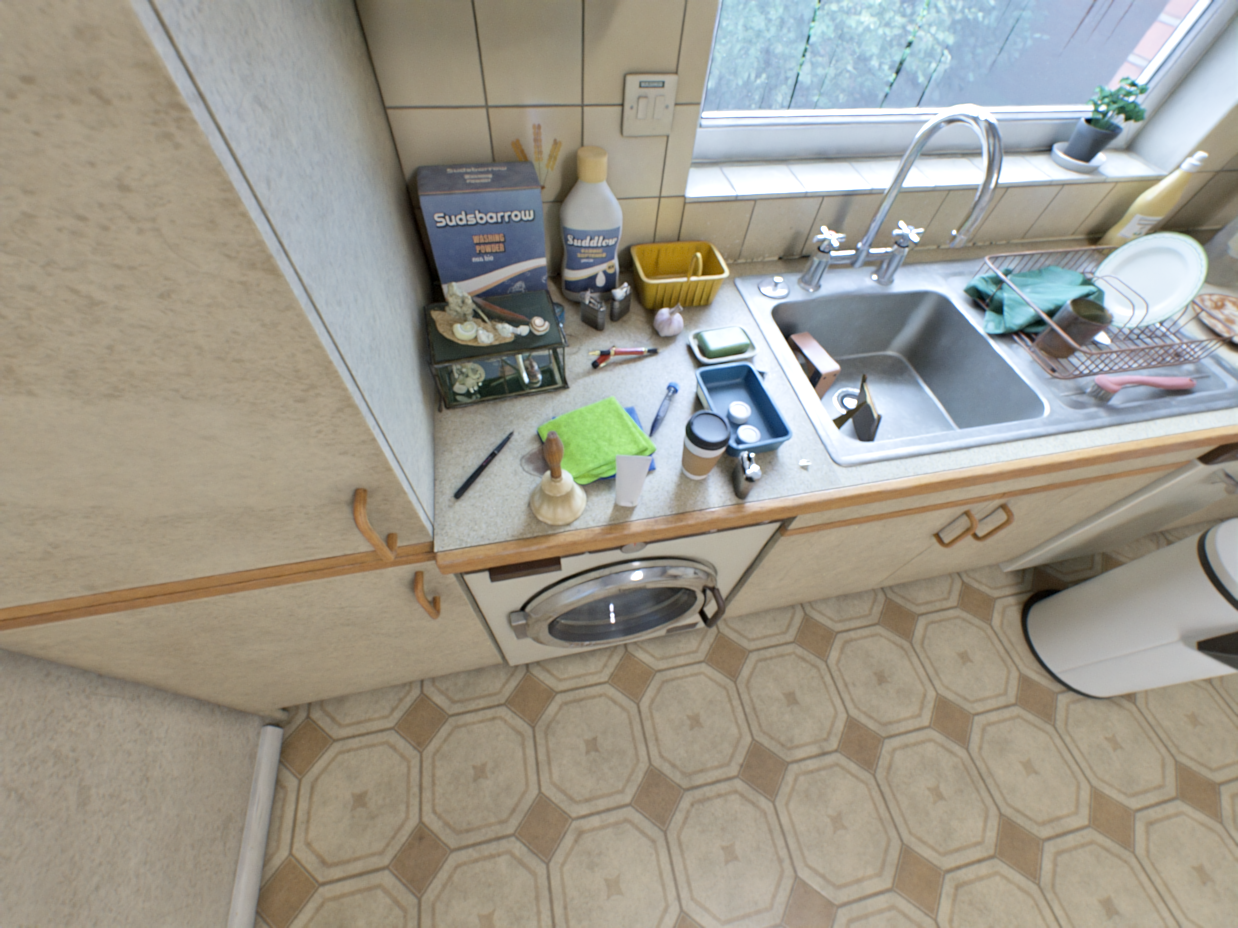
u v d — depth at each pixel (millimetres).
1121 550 1786
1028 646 1559
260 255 320
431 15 661
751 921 1147
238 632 791
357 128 568
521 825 1223
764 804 1279
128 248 300
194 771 999
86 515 489
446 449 756
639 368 883
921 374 1155
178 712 978
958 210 1102
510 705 1374
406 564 714
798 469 776
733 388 864
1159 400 919
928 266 1127
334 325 410
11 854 661
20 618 619
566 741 1332
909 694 1456
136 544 545
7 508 459
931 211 1090
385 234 634
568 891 1157
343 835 1190
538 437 781
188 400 401
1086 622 1386
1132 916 1195
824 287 1055
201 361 374
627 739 1344
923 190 1043
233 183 285
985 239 1189
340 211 466
